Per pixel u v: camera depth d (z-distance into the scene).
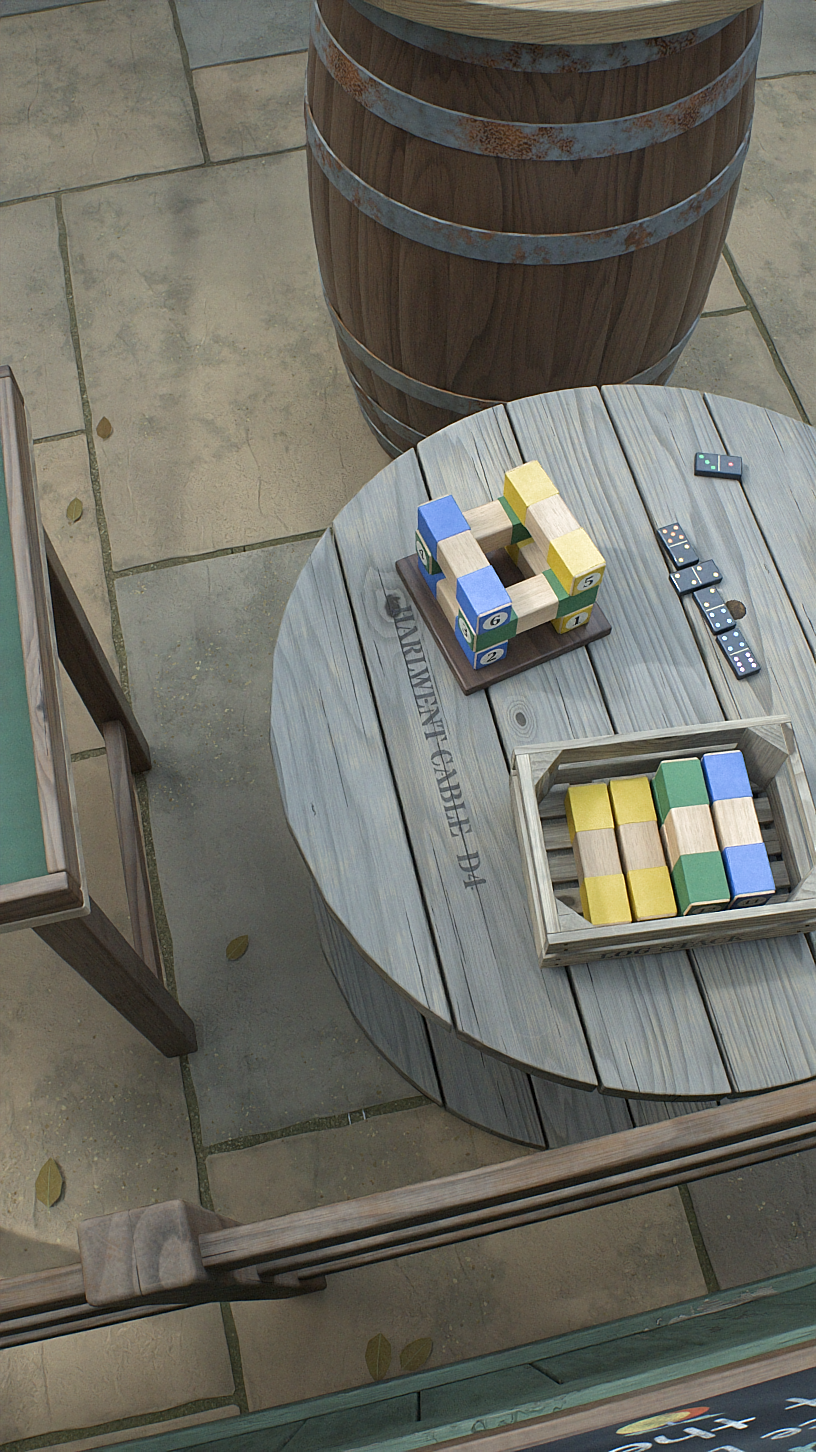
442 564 1.199
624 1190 1.192
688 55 1.299
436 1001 1.123
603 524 1.341
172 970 1.695
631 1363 0.958
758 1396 0.559
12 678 1.044
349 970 1.640
